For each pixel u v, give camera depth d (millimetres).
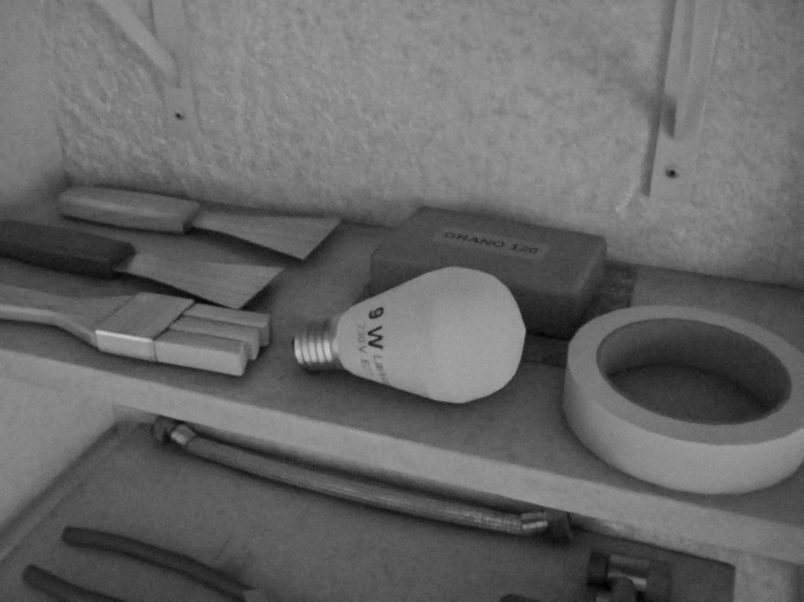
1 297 449
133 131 587
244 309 459
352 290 477
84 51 571
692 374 404
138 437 701
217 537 603
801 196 457
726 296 469
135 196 554
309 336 393
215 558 586
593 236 466
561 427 370
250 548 594
